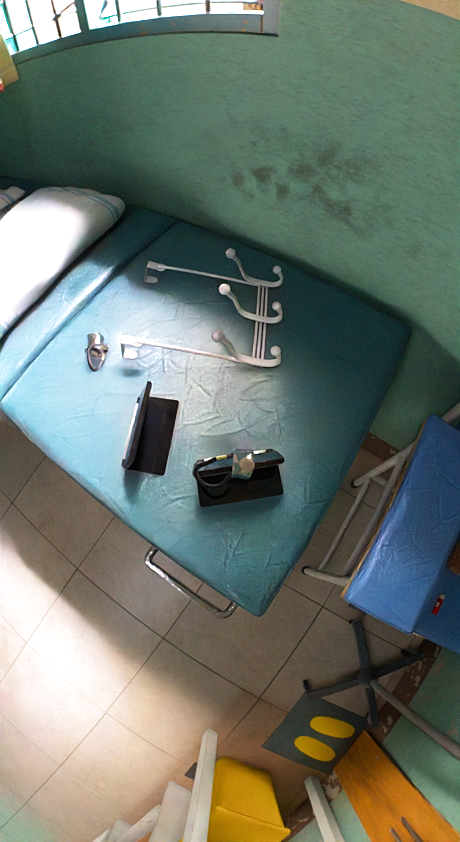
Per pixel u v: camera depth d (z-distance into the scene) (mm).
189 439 537
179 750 817
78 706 874
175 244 714
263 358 581
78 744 803
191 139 563
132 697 902
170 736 841
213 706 893
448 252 466
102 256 709
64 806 651
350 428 537
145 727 853
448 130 299
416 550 456
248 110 448
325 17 238
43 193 709
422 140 338
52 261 632
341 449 524
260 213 653
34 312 653
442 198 396
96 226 686
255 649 976
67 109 604
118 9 324
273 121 447
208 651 976
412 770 498
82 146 717
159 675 939
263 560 462
